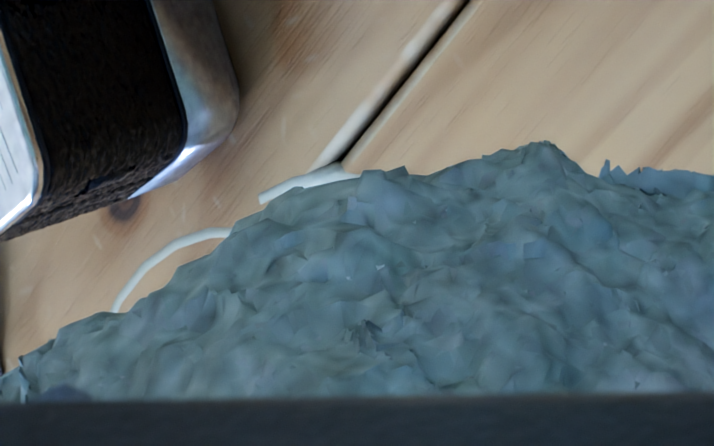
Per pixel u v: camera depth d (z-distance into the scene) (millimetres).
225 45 465
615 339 155
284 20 463
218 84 459
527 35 431
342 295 155
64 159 411
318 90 461
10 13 410
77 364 163
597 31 423
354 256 157
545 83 431
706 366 154
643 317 157
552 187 167
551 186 167
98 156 420
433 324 151
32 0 416
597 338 154
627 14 419
